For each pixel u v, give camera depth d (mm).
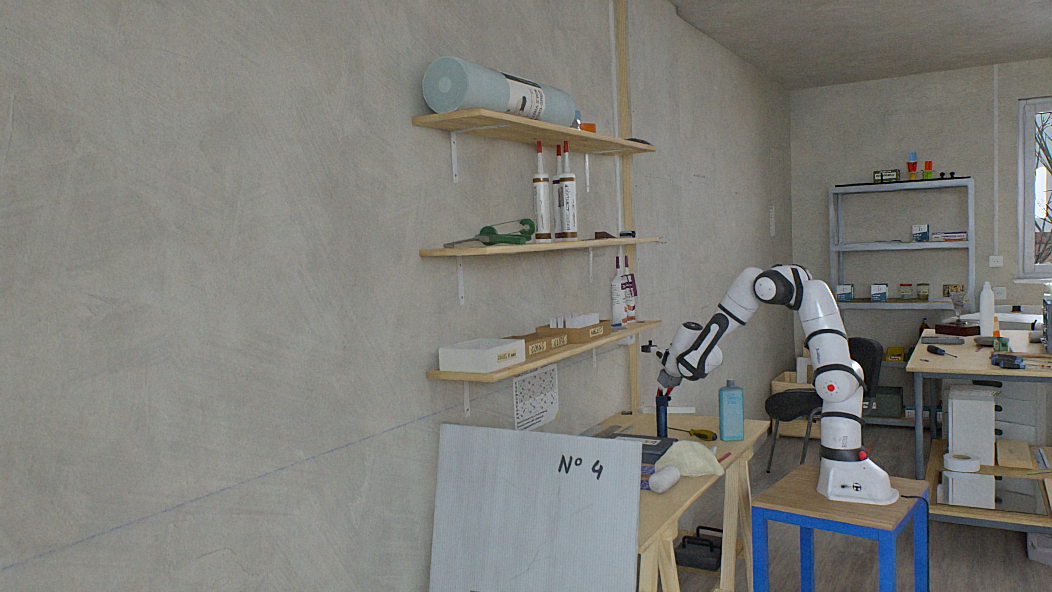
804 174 6100
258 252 1598
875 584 3193
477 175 2298
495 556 1961
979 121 5498
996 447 4128
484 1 2332
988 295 3908
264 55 1613
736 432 2648
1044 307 3626
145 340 1381
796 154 6116
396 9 1979
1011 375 3144
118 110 1339
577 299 2869
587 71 2947
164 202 1414
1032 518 3185
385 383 1940
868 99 5832
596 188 3014
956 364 3305
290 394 1672
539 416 2617
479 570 1979
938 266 5702
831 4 3762
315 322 1735
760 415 5271
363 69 1873
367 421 1882
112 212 1329
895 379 5909
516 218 2492
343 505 1811
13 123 1193
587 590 1831
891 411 5596
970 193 5207
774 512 2260
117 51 1337
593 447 1867
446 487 2057
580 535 1856
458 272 2206
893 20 4115
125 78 1350
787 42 4499
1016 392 4378
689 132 3986
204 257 1487
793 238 6182
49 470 1238
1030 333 3757
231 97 1541
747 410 4975
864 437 5389
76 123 1276
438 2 2133
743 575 3332
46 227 1235
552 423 2699
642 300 3294
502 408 2416
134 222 1364
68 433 1264
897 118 5748
